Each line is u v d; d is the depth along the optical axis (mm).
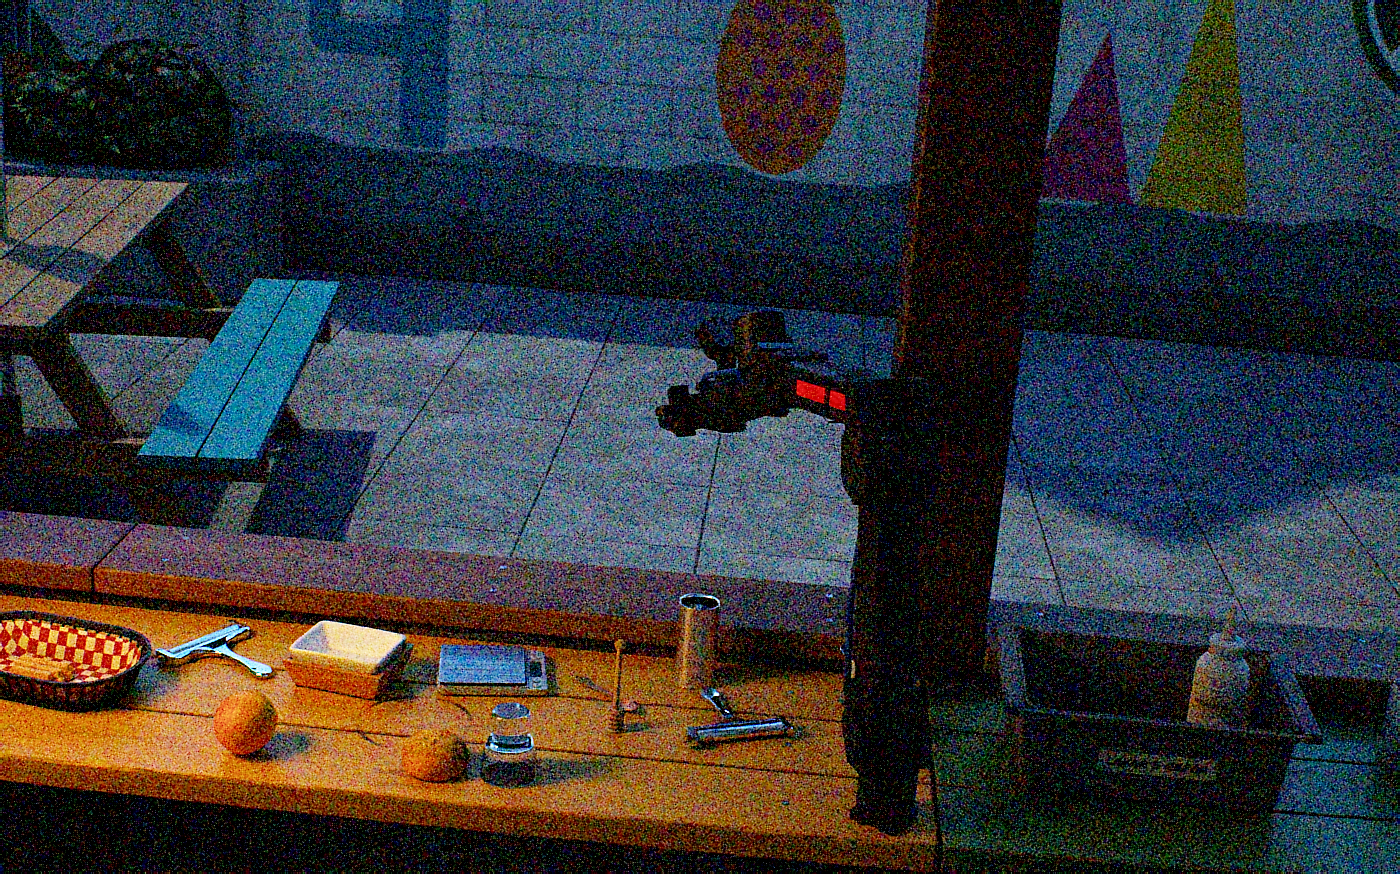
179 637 2155
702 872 2315
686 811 1862
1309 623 4866
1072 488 5780
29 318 4085
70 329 5464
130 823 2341
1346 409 6875
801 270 7645
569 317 7310
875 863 1842
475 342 6869
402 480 5411
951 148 1998
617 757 1961
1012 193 2010
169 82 6920
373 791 1852
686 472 5662
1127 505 5666
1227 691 2002
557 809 1847
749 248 7652
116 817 2331
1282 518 5654
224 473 4365
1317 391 7093
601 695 2097
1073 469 5959
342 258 7734
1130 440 6307
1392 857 1864
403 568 2278
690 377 6638
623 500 5387
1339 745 2103
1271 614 4907
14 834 2357
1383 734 2085
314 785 1854
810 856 1843
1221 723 2015
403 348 6727
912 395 1810
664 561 4964
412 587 2225
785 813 1872
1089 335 7650
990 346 2067
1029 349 7364
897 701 1845
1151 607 4897
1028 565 5129
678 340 7106
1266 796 1925
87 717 1950
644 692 2112
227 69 7427
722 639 2190
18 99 6954
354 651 2102
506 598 2215
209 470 4359
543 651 2196
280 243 7504
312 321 5320
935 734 2063
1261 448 6328
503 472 5542
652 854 2310
